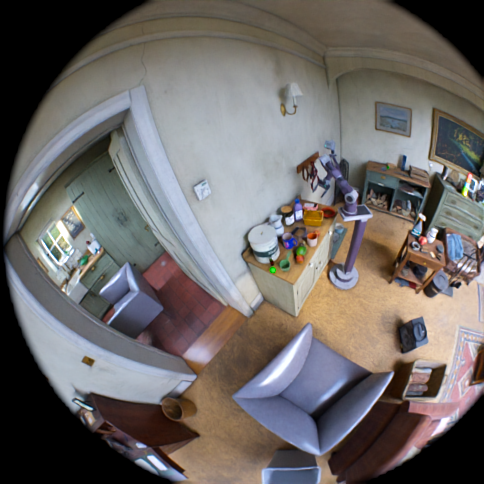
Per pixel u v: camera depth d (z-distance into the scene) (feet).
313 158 5.859
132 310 4.014
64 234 4.046
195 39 1.143
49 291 0.788
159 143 1.775
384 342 3.871
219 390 3.625
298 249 3.908
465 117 2.089
